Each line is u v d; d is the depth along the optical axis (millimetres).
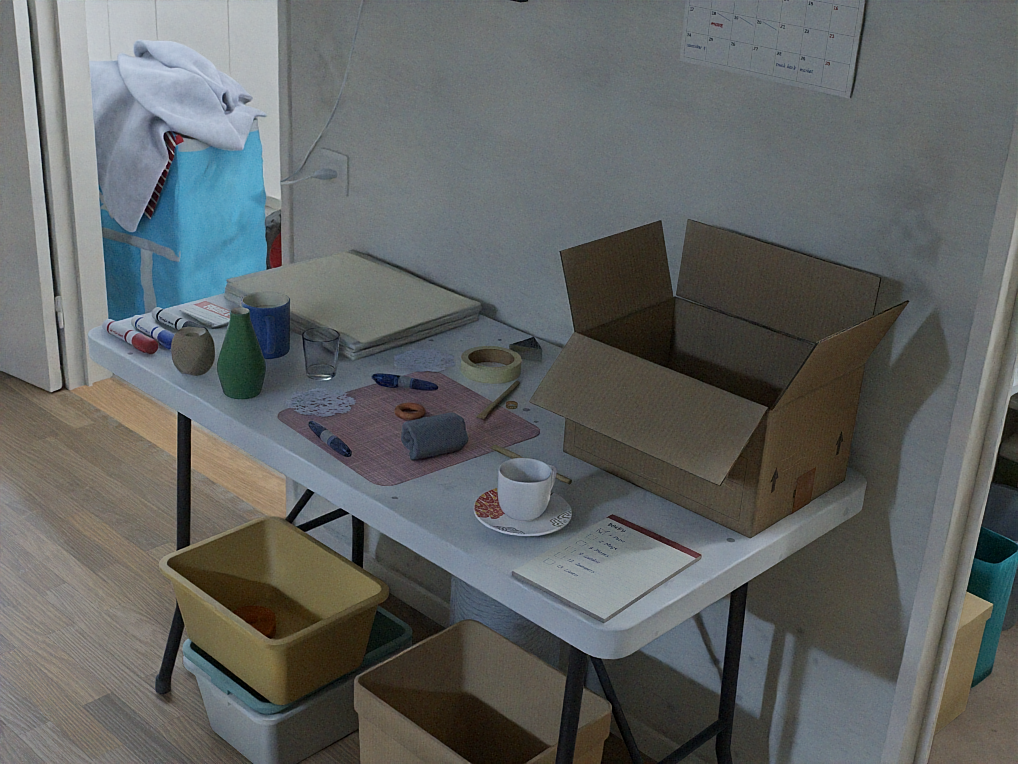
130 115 3782
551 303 2440
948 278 1886
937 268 1893
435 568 2894
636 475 1964
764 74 1995
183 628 2597
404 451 2030
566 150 2317
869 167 1925
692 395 1832
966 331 1888
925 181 1871
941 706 2637
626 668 2558
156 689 2653
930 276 1904
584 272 1991
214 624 2390
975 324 1863
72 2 3492
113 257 4005
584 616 1663
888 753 2164
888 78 1869
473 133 2463
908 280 1929
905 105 1862
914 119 1858
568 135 2305
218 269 3985
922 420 1974
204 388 2194
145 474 3443
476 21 2384
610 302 2033
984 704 2761
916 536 2034
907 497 2026
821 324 1973
